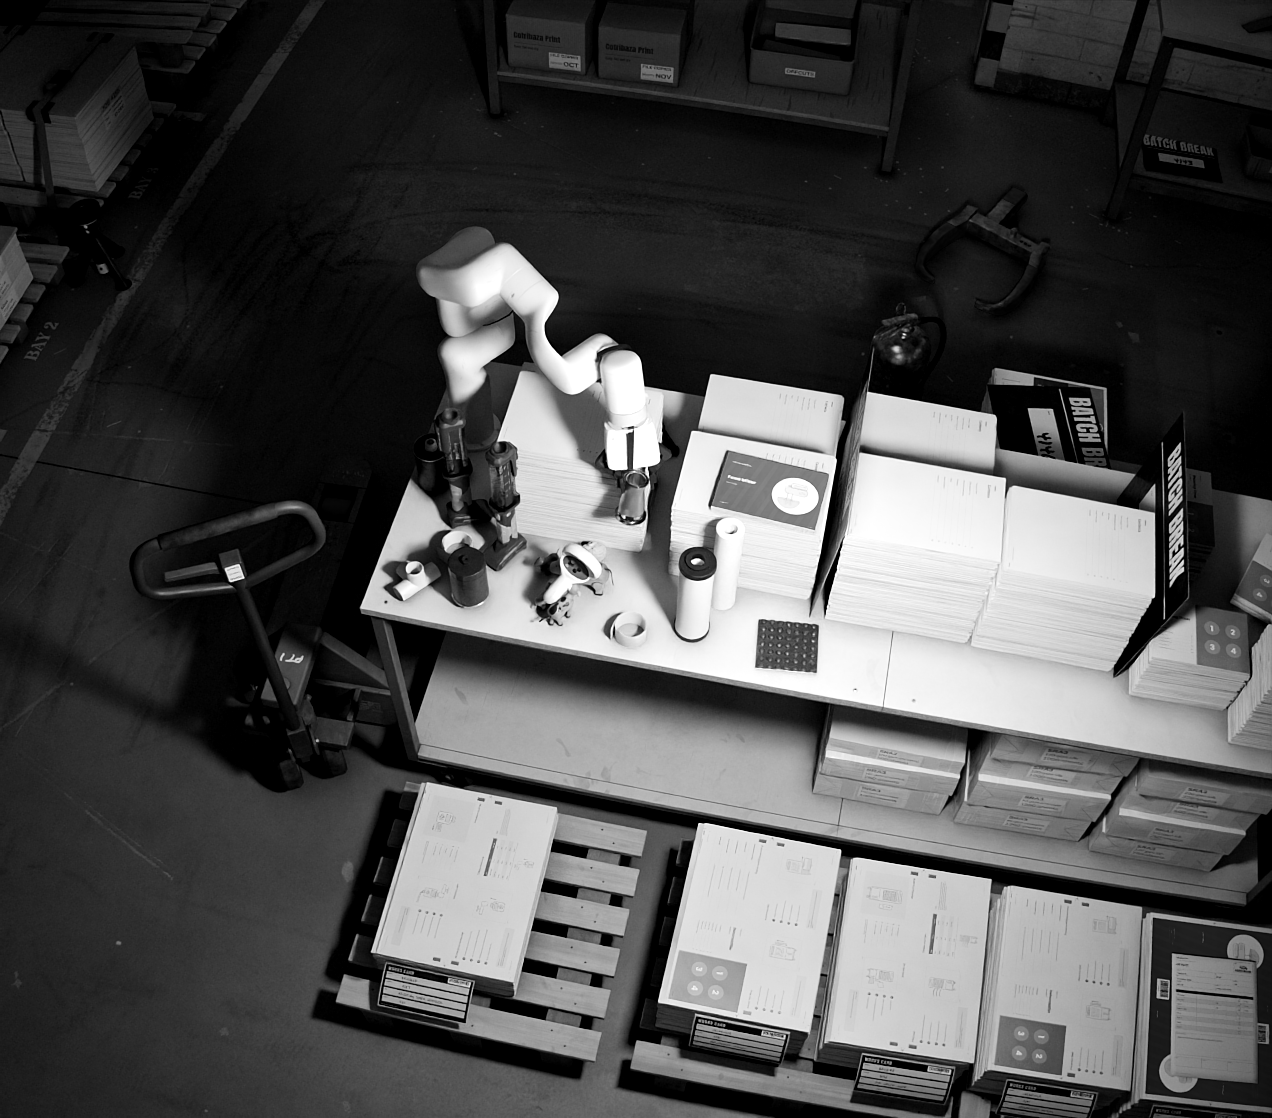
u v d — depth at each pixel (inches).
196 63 216.30
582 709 139.87
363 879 136.74
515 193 197.11
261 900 134.97
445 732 137.96
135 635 152.62
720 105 198.01
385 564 117.15
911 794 130.92
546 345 100.80
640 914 135.43
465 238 106.14
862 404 113.58
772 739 138.34
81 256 182.54
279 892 135.56
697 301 184.88
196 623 153.79
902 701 110.53
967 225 192.84
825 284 187.46
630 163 201.56
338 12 224.85
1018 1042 115.08
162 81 213.45
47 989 128.25
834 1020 116.67
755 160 202.70
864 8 213.32
